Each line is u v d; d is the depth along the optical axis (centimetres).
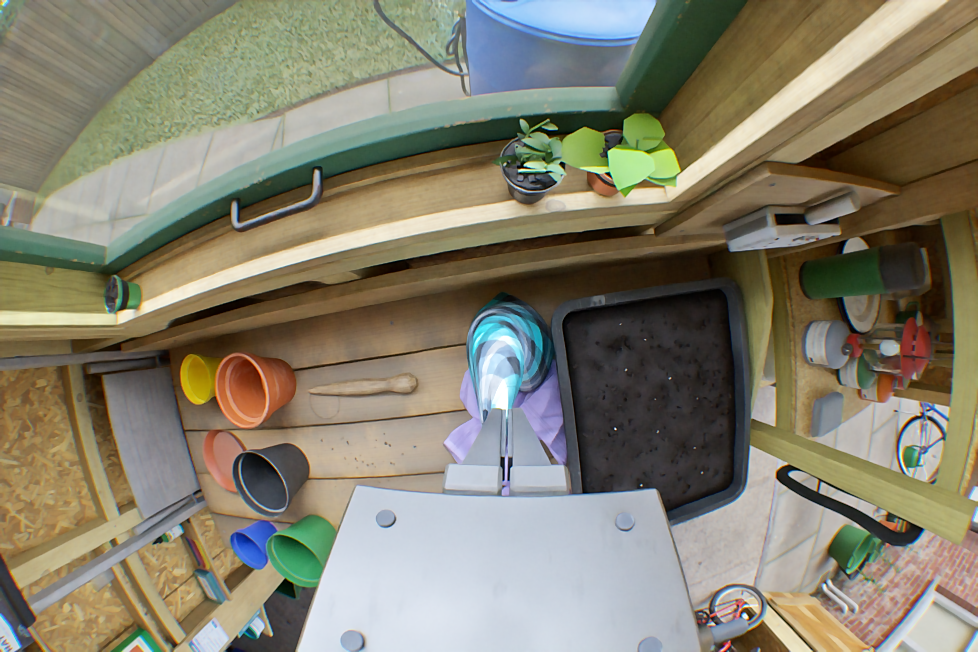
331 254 29.3
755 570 138.1
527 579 7.2
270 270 29.4
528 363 38.6
